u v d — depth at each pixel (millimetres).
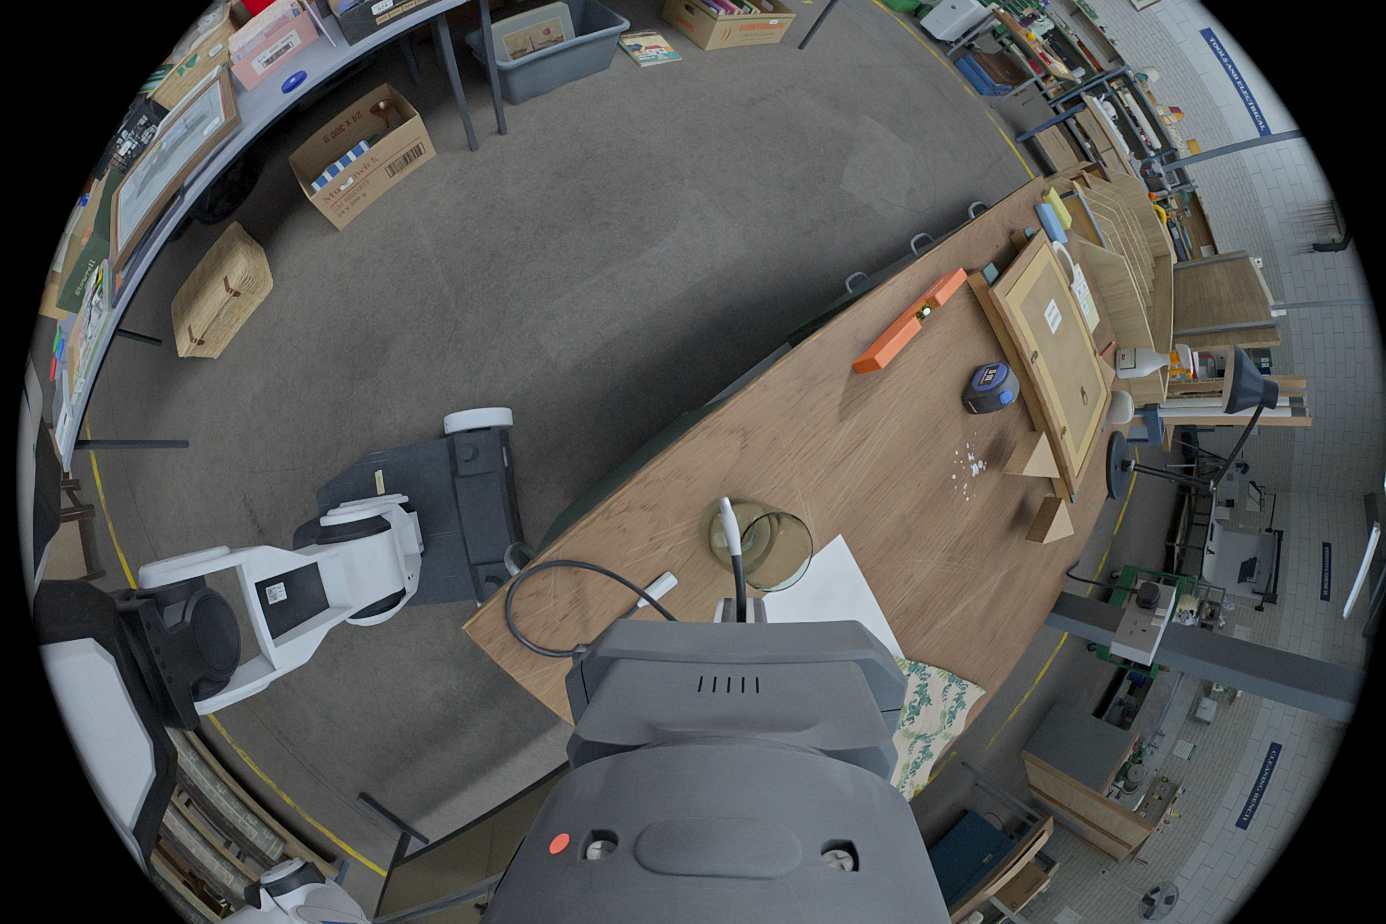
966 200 1634
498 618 321
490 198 1034
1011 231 497
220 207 536
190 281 487
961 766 1919
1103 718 2633
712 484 369
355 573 436
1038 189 541
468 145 977
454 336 1053
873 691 114
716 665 116
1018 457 434
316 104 670
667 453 356
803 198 1348
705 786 50
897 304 420
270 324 815
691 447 362
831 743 78
